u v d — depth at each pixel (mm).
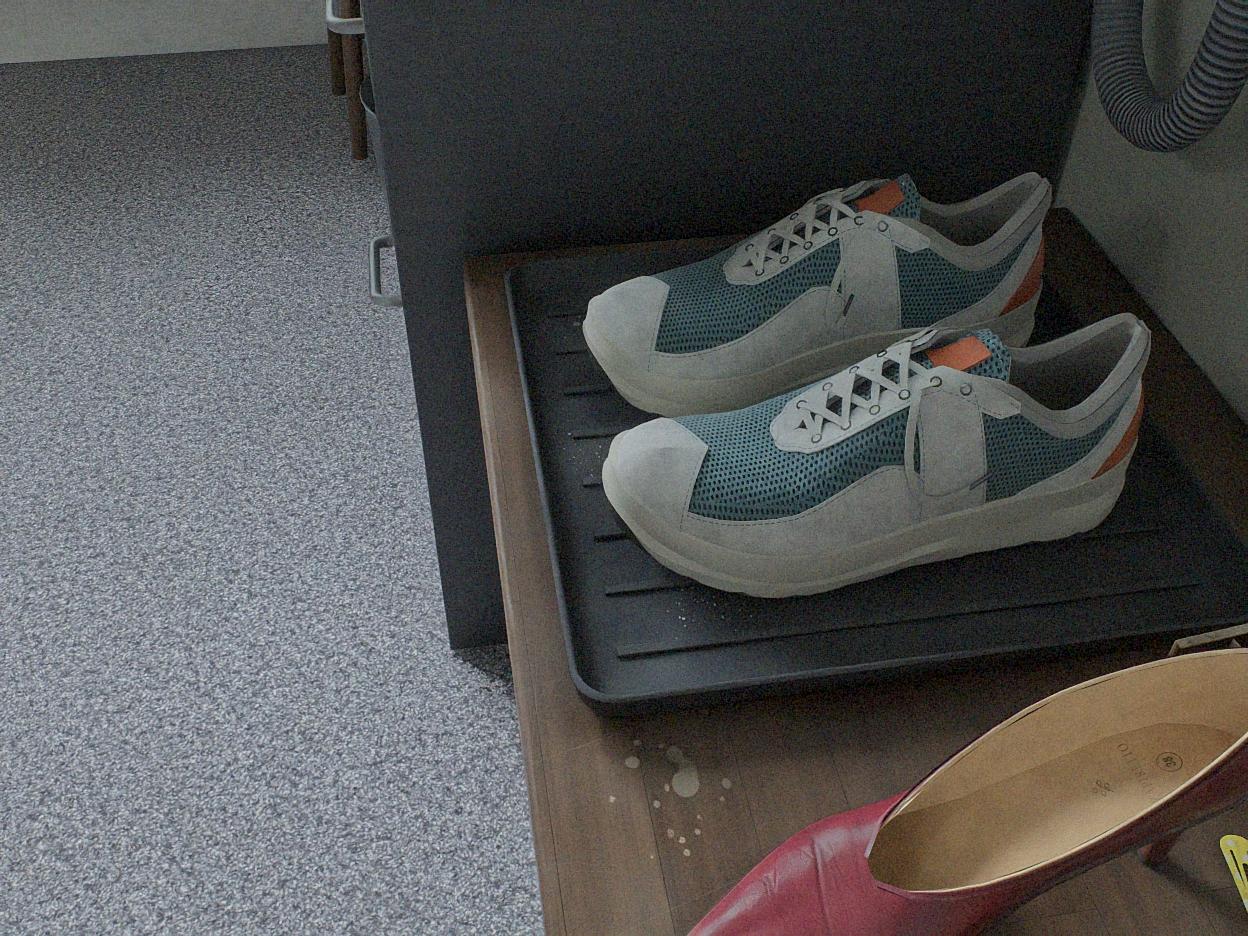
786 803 538
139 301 1567
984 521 619
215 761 1067
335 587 1215
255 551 1250
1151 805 434
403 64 771
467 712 1106
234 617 1186
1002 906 460
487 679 1133
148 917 962
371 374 1462
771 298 691
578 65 790
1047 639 601
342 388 1442
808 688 572
